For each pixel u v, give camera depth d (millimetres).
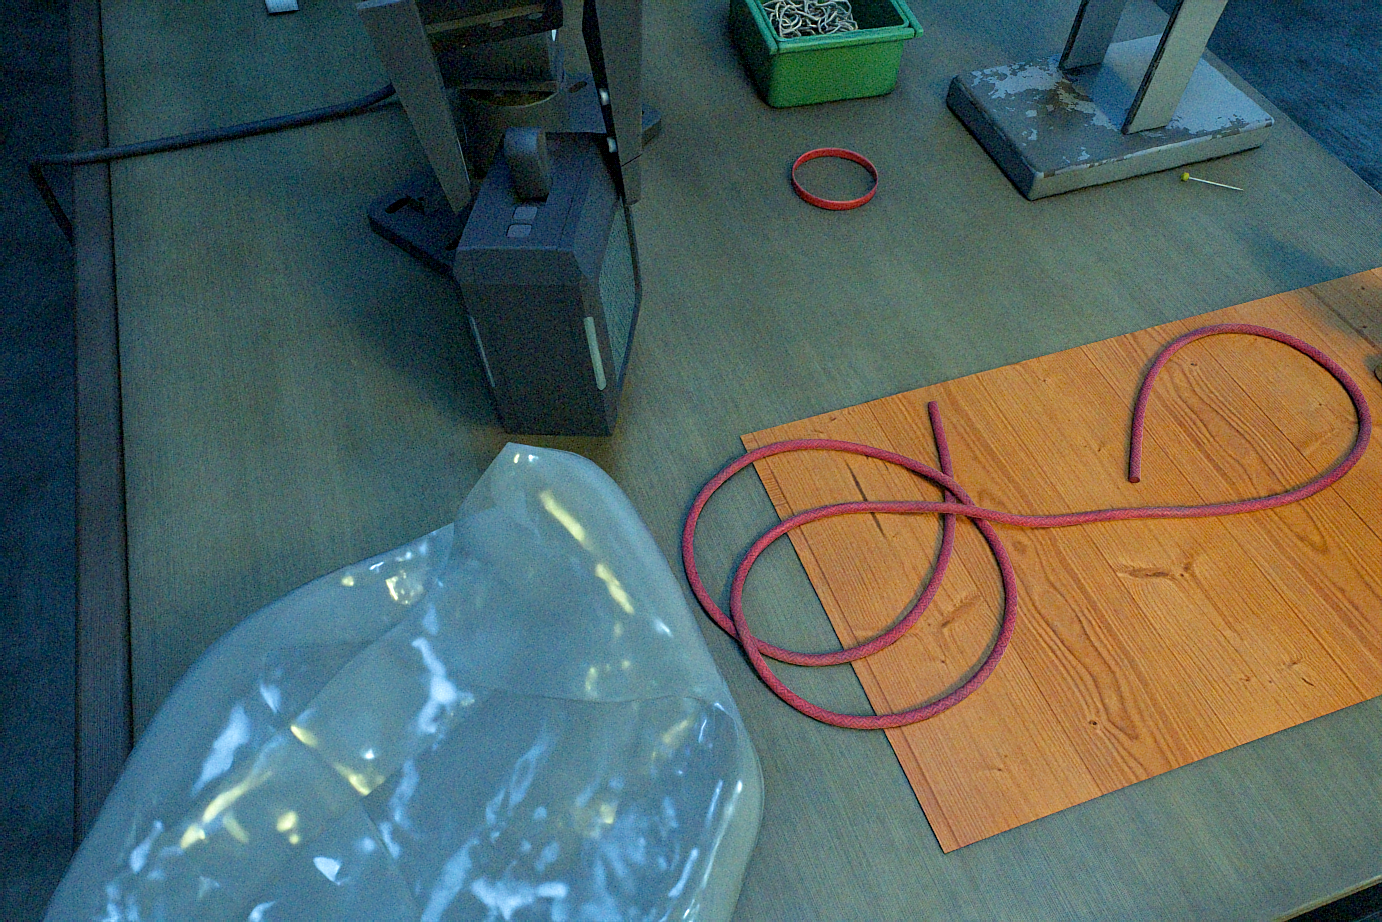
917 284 585
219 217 601
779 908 381
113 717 418
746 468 503
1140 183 646
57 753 1220
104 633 440
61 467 1467
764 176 641
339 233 597
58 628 1317
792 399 530
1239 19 2281
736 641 446
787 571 468
